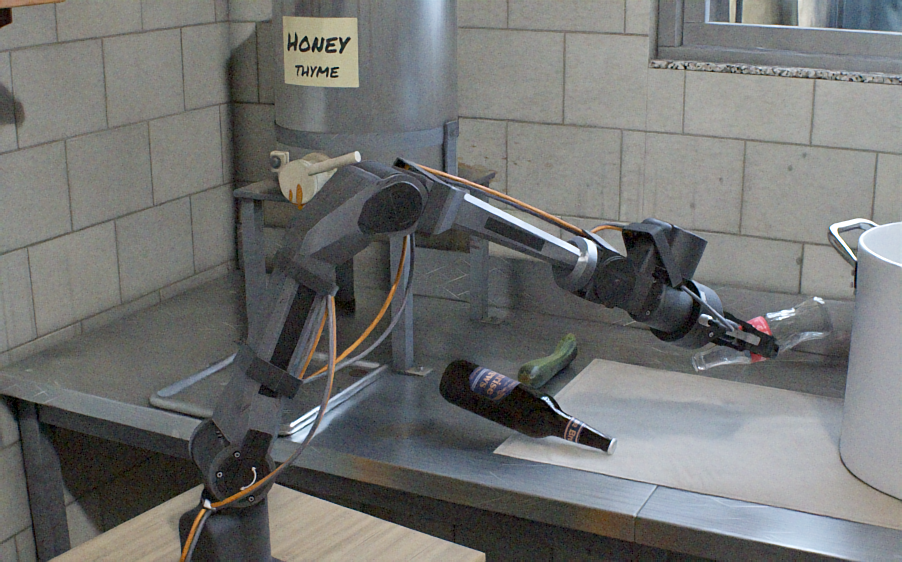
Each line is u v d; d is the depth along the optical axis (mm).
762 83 1770
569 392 1681
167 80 2045
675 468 1438
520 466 1452
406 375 1749
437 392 1685
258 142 2216
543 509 1378
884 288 1317
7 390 1756
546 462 1460
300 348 1098
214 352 1845
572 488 1393
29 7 1737
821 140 1751
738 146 1812
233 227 2273
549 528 1423
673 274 1262
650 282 1260
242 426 1078
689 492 1379
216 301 2097
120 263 1998
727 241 1859
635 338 1902
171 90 2058
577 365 1786
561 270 1233
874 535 1269
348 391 1655
